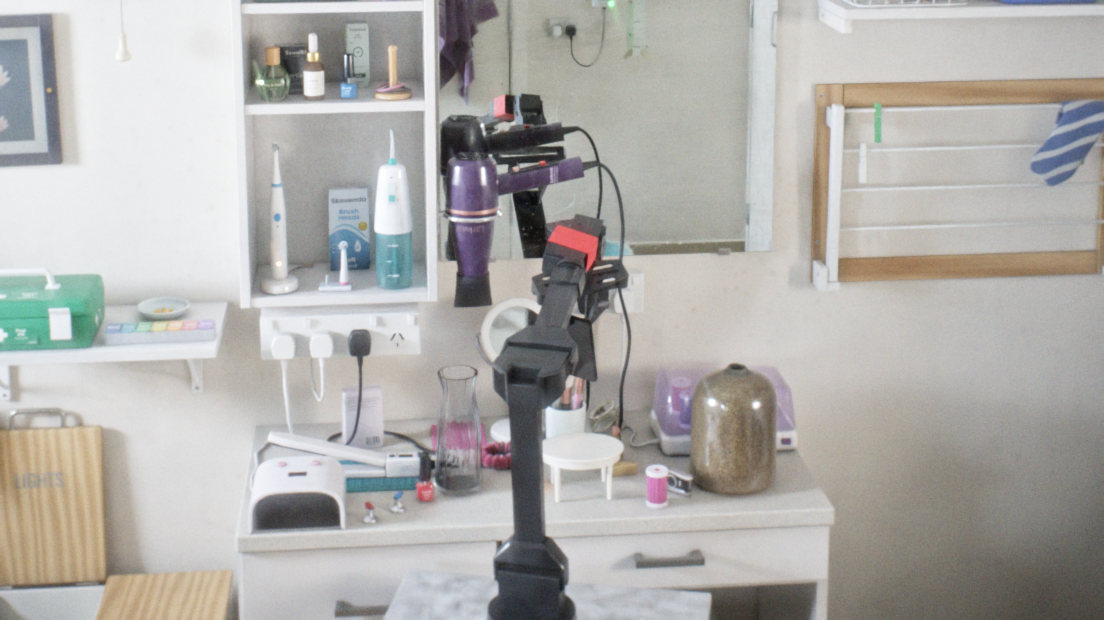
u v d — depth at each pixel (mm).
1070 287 3094
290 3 2666
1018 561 3180
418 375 3001
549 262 2400
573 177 2791
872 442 3109
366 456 2747
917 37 2983
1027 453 3143
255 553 2573
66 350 2697
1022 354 3108
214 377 2965
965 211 3049
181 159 2892
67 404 2947
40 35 2815
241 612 2609
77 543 2956
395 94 2724
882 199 3029
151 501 2993
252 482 2733
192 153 2892
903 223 3041
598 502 2668
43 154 2850
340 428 2968
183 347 2709
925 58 2991
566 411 2800
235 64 2670
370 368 2990
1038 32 3004
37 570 2955
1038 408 3130
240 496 3007
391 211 2760
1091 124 2961
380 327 2787
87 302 2694
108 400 2953
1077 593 3204
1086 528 3182
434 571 2534
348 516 2621
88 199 2888
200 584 2928
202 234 2918
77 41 2840
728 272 3024
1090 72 3026
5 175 2867
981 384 3110
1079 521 3178
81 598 2952
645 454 2852
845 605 3161
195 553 3017
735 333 3046
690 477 2679
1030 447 3142
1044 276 3085
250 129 2813
